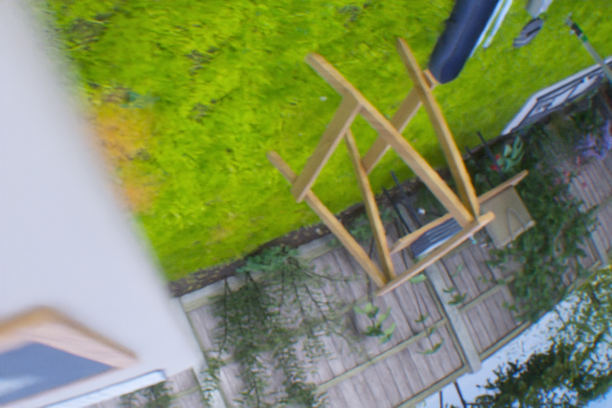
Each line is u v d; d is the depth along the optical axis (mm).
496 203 2826
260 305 3461
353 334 3481
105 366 457
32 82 108
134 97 1345
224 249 2983
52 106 119
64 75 1148
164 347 536
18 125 115
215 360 3239
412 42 1606
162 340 484
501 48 1927
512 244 3506
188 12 1122
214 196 2155
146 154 1673
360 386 3315
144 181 1773
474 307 3448
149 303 322
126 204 1939
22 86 106
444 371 3271
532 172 3749
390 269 1774
